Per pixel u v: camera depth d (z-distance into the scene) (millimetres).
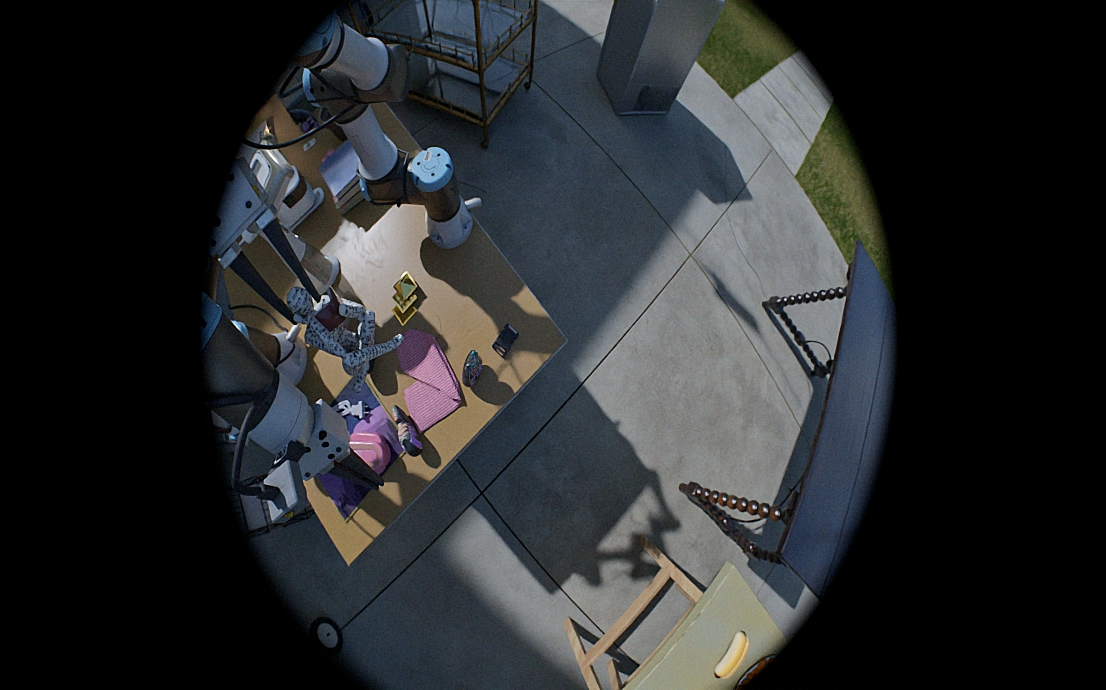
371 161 455
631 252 1601
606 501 1337
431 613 1127
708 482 1414
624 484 1363
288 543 1069
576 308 1497
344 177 612
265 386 178
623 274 1568
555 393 1405
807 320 1721
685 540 1341
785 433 1531
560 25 1962
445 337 658
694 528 1359
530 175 1614
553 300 1490
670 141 1823
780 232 1833
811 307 1752
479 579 1195
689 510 1374
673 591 1281
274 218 203
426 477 596
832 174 2150
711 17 1142
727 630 584
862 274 929
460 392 640
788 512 733
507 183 1586
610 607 1235
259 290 219
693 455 1432
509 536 1254
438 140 1592
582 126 1739
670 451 1421
